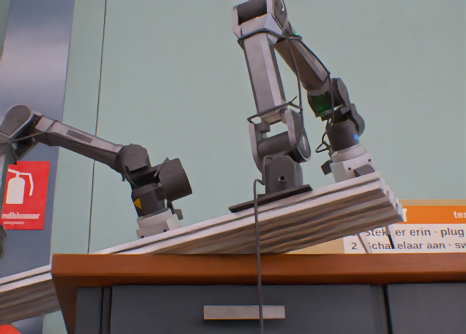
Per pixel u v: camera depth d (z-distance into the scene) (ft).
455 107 8.658
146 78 8.645
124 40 8.903
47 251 6.955
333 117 5.777
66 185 7.918
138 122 8.346
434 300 4.752
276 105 4.880
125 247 4.812
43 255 6.934
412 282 4.831
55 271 4.628
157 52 8.837
